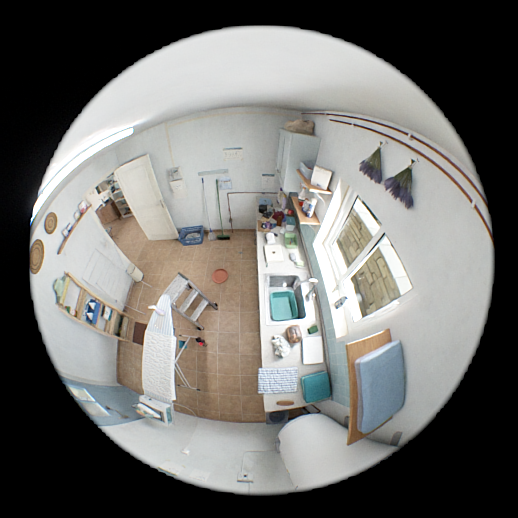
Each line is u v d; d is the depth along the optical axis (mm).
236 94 514
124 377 1137
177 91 231
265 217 2057
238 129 1512
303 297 1446
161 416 509
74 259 769
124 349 1479
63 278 481
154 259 2683
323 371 973
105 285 1470
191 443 425
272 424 1055
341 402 644
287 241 1884
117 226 3393
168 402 715
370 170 506
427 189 245
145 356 941
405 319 393
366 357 389
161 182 2016
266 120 1414
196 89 283
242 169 2078
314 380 870
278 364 1057
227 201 2578
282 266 1659
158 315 1236
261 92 480
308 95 418
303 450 246
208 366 1658
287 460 207
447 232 187
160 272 2510
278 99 669
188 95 339
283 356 1053
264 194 2503
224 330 2012
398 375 268
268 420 1043
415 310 344
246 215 2885
